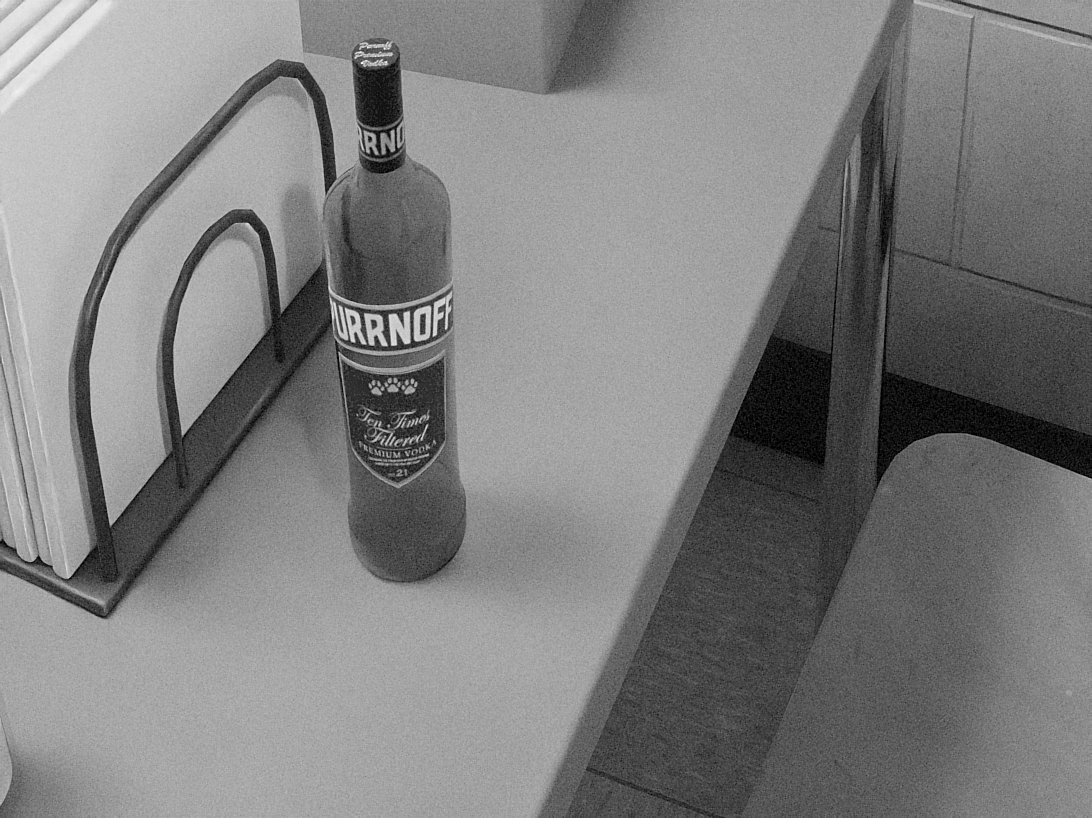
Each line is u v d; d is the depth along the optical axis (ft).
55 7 1.991
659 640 5.496
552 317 2.497
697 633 5.518
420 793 1.996
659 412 2.388
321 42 2.854
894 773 3.264
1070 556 3.612
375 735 2.043
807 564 5.712
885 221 4.279
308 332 2.433
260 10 2.264
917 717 3.345
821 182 2.743
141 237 2.137
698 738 5.271
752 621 5.557
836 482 4.636
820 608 4.854
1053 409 5.627
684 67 2.882
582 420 2.373
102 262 2.021
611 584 2.197
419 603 2.167
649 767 5.200
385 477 2.111
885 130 4.162
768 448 6.029
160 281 2.187
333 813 1.976
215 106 2.218
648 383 2.422
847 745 3.299
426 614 2.157
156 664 2.094
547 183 2.682
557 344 2.463
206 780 1.996
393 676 2.097
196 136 2.133
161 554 2.199
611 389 2.412
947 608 3.514
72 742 2.021
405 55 2.836
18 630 2.117
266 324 2.418
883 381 4.526
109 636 2.117
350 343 2.034
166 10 2.095
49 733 2.027
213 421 2.320
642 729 5.284
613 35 2.930
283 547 2.214
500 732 2.052
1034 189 5.320
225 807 1.975
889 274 4.369
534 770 2.022
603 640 2.142
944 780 3.258
